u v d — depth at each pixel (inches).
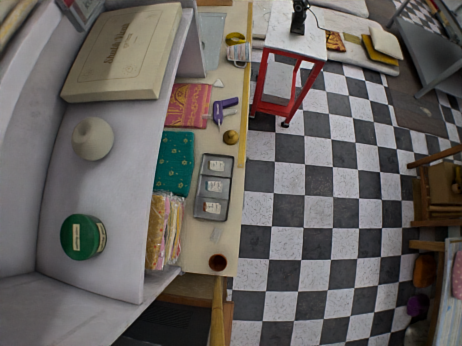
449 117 67.29
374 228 56.86
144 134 15.92
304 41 33.96
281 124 62.64
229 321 26.16
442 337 31.52
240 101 32.34
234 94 32.65
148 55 15.61
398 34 78.55
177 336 17.80
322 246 55.99
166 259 21.39
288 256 55.51
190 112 31.47
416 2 91.00
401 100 67.95
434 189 49.61
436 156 47.60
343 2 78.02
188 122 31.11
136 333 16.82
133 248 13.89
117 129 16.06
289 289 53.23
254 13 70.07
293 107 51.66
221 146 30.58
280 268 54.73
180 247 27.10
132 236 14.09
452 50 67.55
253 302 52.48
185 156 28.97
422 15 86.87
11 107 3.68
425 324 43.89
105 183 15.00
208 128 31.25
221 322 12.42
